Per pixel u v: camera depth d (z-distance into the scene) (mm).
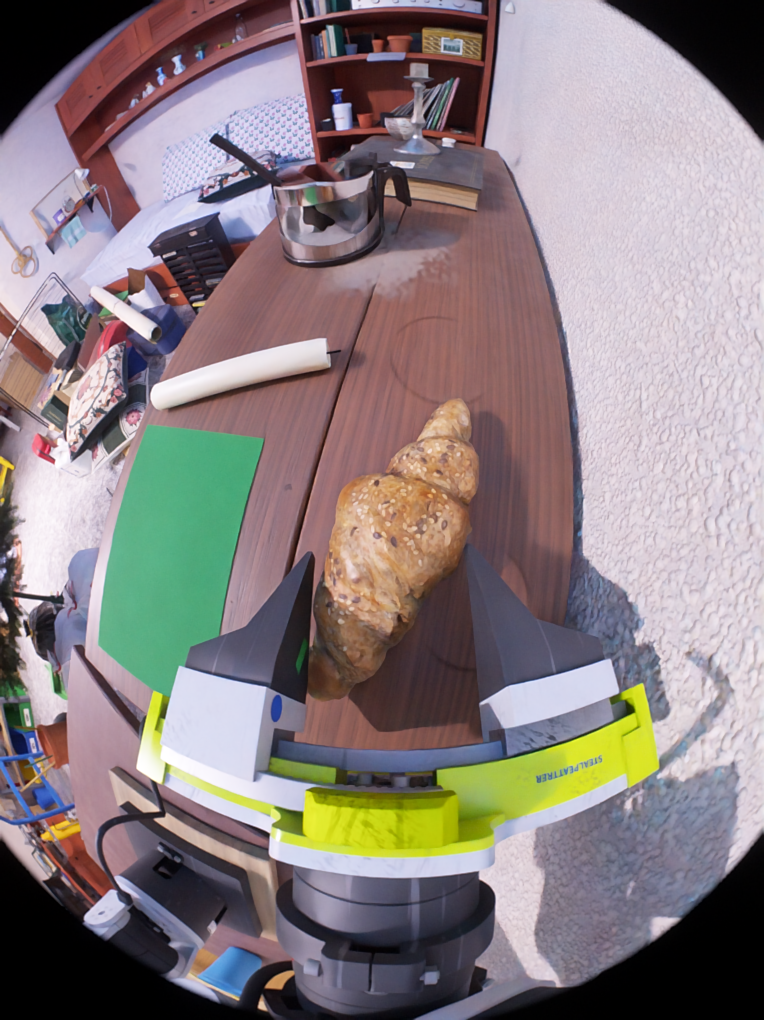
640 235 89
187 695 64
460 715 122
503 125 385
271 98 681
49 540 951
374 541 104
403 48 320
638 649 87
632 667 87
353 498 115
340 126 747
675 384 86
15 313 591
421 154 276
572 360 199
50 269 715
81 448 847
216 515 157
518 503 154
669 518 87
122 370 940
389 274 214
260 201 820
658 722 57
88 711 134
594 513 152
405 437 168
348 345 190
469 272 215
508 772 53
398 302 203
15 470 1151
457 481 120
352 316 199
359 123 732
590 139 97
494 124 493
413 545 103
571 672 61
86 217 788
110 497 1007
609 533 133
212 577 146
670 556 83
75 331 960
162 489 164
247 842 110
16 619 318
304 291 213
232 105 663
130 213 1170
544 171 216
